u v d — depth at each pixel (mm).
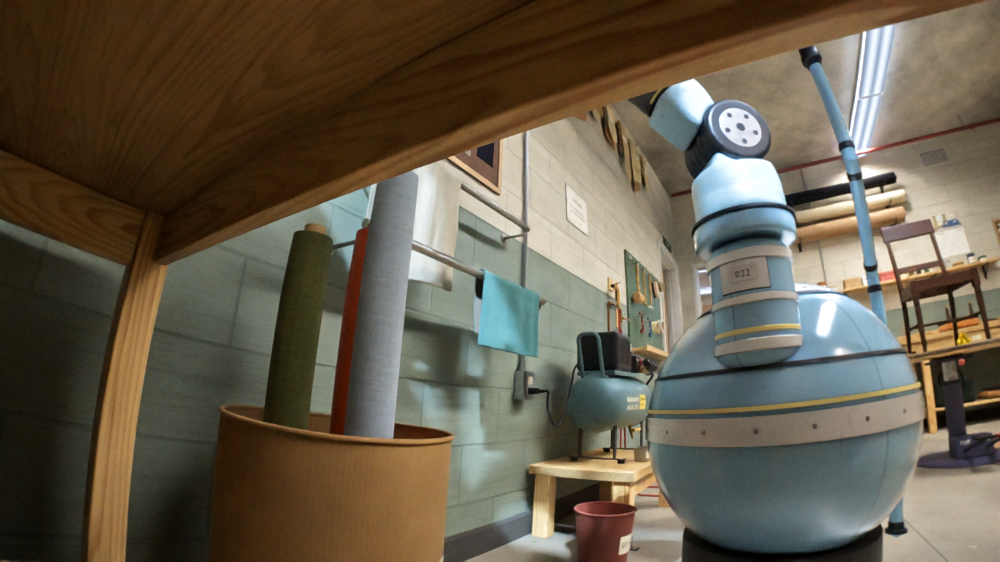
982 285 2651
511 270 1769
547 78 197
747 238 610
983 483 1002
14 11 204
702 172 692
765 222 582
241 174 404
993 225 2696
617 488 1354
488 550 1274
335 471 472
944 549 666
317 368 972
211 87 303
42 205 431
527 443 1621
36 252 534
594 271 2532
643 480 1491
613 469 1422
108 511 397
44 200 434
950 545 672
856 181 720
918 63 2529
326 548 431
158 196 509
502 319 1306
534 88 199
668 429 632
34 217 419
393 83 279
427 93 250
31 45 238
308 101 321
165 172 442
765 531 462
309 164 311
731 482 504
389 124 263
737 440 512
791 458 454
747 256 590
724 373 583
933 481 1234
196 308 769
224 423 528
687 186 4931
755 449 491
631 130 4019
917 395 443
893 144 3343
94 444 425
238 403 792
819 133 3655
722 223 622
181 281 755
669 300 4699
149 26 239
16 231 509
